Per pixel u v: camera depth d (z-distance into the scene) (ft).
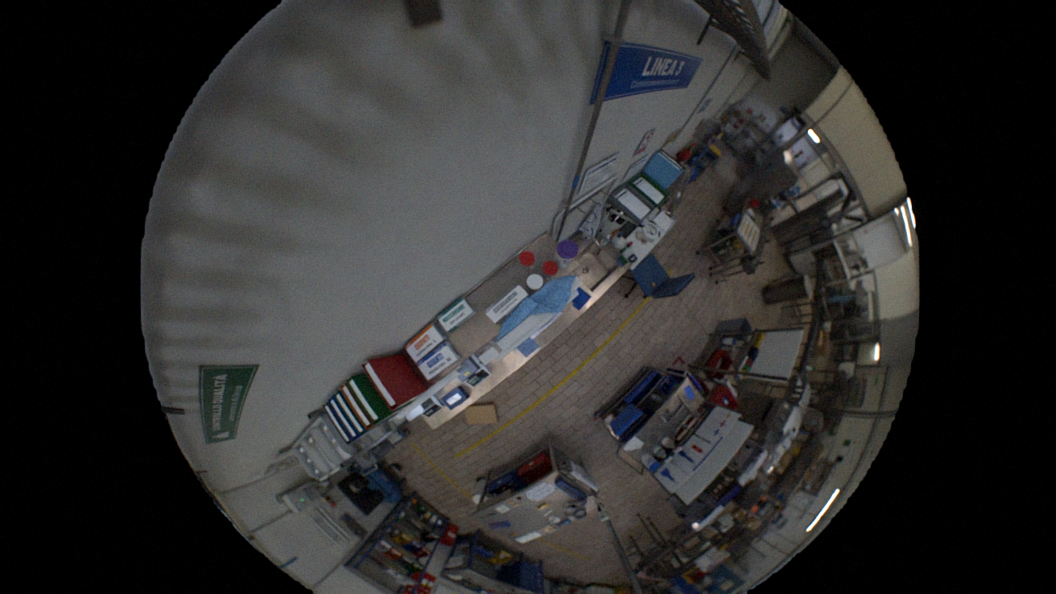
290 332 1.011
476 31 0.454
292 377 1.269
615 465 6.619
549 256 3.905
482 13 0.362
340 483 3.733
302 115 0.321
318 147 0.493
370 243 1.230
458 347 3.489
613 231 6.373
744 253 6.481
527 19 0.469
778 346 3.810
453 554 3.762
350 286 1.351
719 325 8.028
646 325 8.237
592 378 7.723
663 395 5.900
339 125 0.494
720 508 2.777
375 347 2.504
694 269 8.903
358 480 4.317
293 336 1.061
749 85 3.972
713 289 8.648
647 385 6.981
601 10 0.467
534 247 3.947
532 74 0.878
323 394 2.082
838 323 5.578
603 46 0.805
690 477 2.987
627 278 8.440
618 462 6.657
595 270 6.421
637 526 5.271
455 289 3.144
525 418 7.309
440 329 3.555
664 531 4.851
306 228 0.725
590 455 6.816
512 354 5.178
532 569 3.752
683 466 3.264
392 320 2.350
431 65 0.529
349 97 0.421
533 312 3.537
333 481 3.687
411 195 1.198
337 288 1.237
